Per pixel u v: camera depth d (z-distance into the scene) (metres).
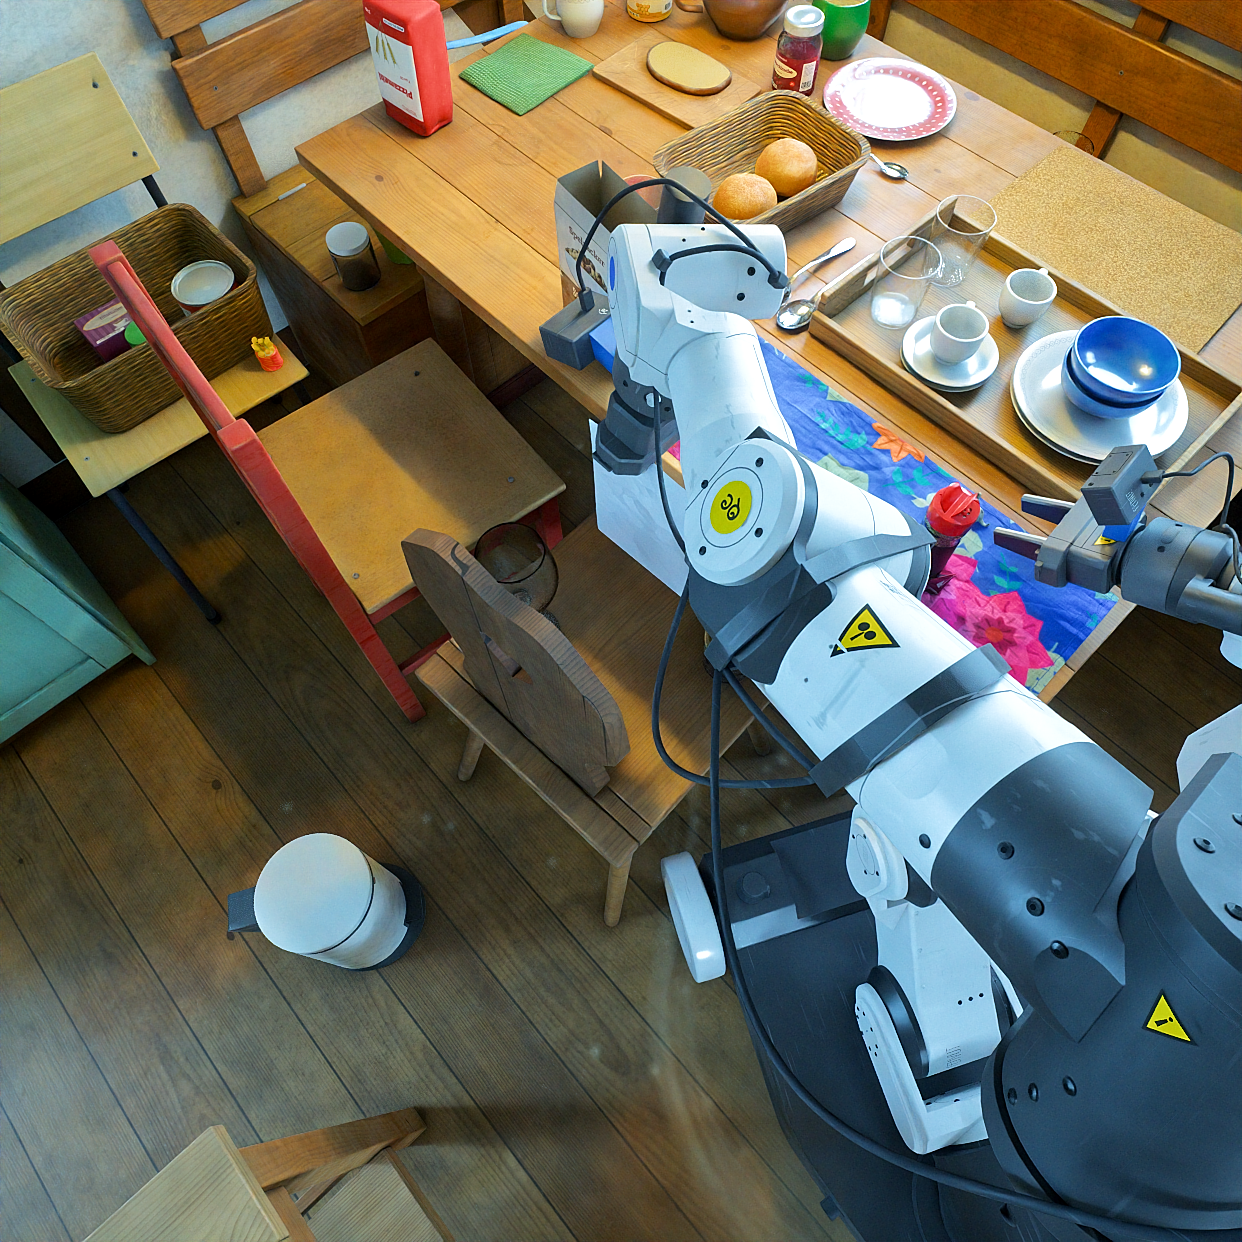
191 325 1.386
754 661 0.426
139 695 1.717
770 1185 1.333
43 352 1.483
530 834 1.583
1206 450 1.039
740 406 0.519
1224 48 1.405
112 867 1.564
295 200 1.695
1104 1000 0.285
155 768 1.648
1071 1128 0.298
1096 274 1.164
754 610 0.420
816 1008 1.291
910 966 1.091
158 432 1.446
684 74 1.354
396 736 1.672
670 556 0.971
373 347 1.635
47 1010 1.458
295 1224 0.787
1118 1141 0.283
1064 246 1.189
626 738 0.888
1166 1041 0.264
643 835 1.129
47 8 1.310
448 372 1.495
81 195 1.426
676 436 0.796
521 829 1.587
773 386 1.090
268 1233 0.688
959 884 0.333
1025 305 1.073
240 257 1.435
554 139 1.319
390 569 1.317
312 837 1.310
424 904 1.525
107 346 1.460
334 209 1.682
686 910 1.328
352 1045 1.428
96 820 1.604
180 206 1.494
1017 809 0.320
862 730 0.367
